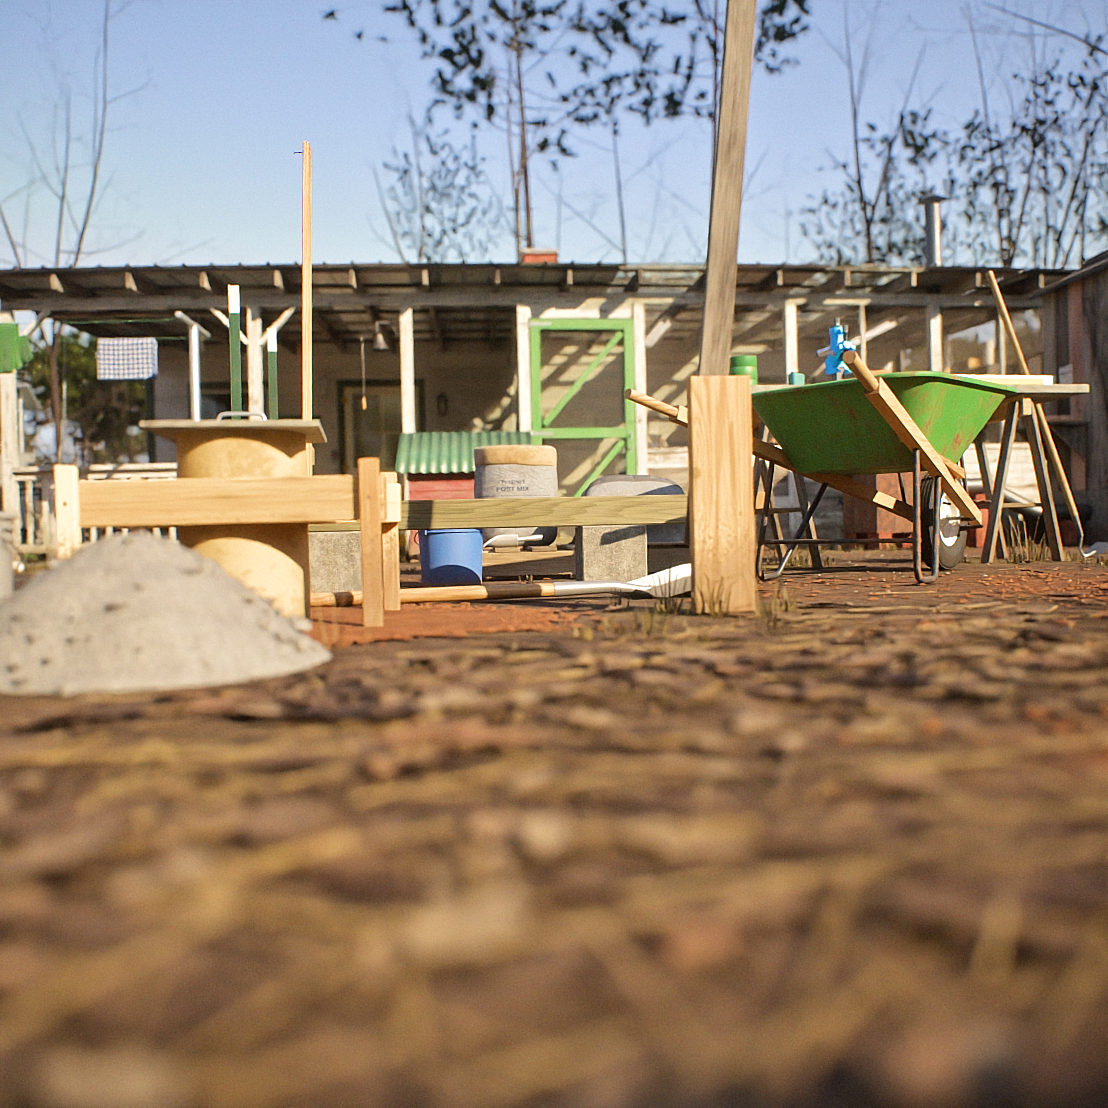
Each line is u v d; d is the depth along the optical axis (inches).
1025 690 36.44
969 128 1317.46
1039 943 13.52
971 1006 12.57
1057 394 146.64
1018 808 20.61
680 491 135.47
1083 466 250.39
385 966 13.97
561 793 23.85
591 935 15.28
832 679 38.87
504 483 144.43
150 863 19.10
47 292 304.39
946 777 24.32
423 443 234.69
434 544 117.07
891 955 14.22
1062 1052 10.43
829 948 14.55
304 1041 12.21
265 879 18.08
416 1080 11.29
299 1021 12.72
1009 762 25.67
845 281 297.90
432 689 37.30
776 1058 11.13
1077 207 1179.24
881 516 238.87
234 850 19.38
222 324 373.34
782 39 1248.70
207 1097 10.95
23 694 39.64
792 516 310.52
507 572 130.48
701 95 1310.09
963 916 14.45
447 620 70.69
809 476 119.53
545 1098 10.88
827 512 312.21
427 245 1417.67
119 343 250.32
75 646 42.53
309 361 113.20
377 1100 10.90
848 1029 12.14
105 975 13.43
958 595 84.97
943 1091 9.75
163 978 13.70
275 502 66.97
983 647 49.28
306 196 114.04
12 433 289.25
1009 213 1277.47
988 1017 12.26
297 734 30.43
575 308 303.73
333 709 33.11
